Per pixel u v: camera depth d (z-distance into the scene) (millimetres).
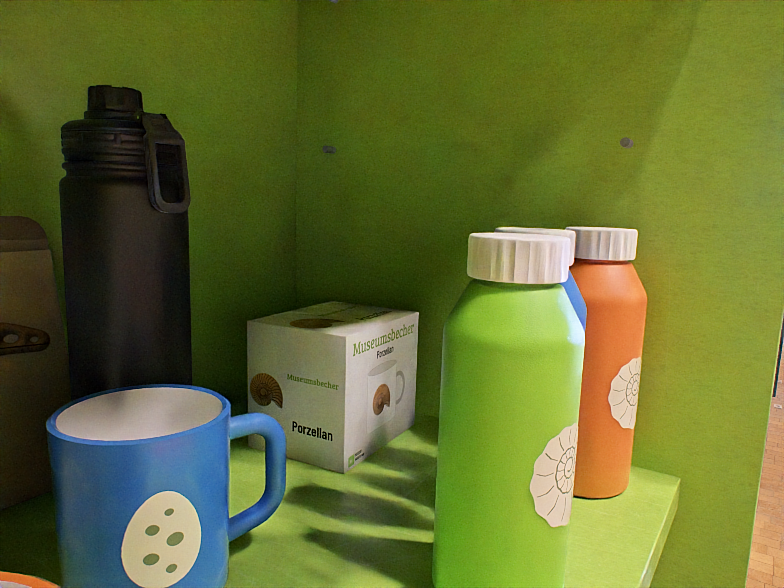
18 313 388
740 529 436
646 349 456
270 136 586
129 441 254
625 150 448
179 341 378
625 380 403
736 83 405
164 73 480
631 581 326
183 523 270
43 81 404
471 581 285
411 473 446
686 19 416
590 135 460
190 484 270
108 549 260
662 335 449
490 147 505
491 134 503
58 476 263
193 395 326
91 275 346
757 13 394
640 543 363
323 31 583
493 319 268
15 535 350
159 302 361
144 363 360
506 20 485
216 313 554
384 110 556
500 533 276
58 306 410
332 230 606
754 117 402
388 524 375
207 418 323
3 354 379
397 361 500
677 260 437
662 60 427
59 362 407
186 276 382
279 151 598
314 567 329
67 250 352
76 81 423
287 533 361
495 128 500
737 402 427
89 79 430
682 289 438
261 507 330
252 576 320
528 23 475
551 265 269
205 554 283
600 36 448
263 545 348
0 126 385
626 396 405
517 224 500
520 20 479
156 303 360
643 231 448
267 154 585
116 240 344
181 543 271
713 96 413
